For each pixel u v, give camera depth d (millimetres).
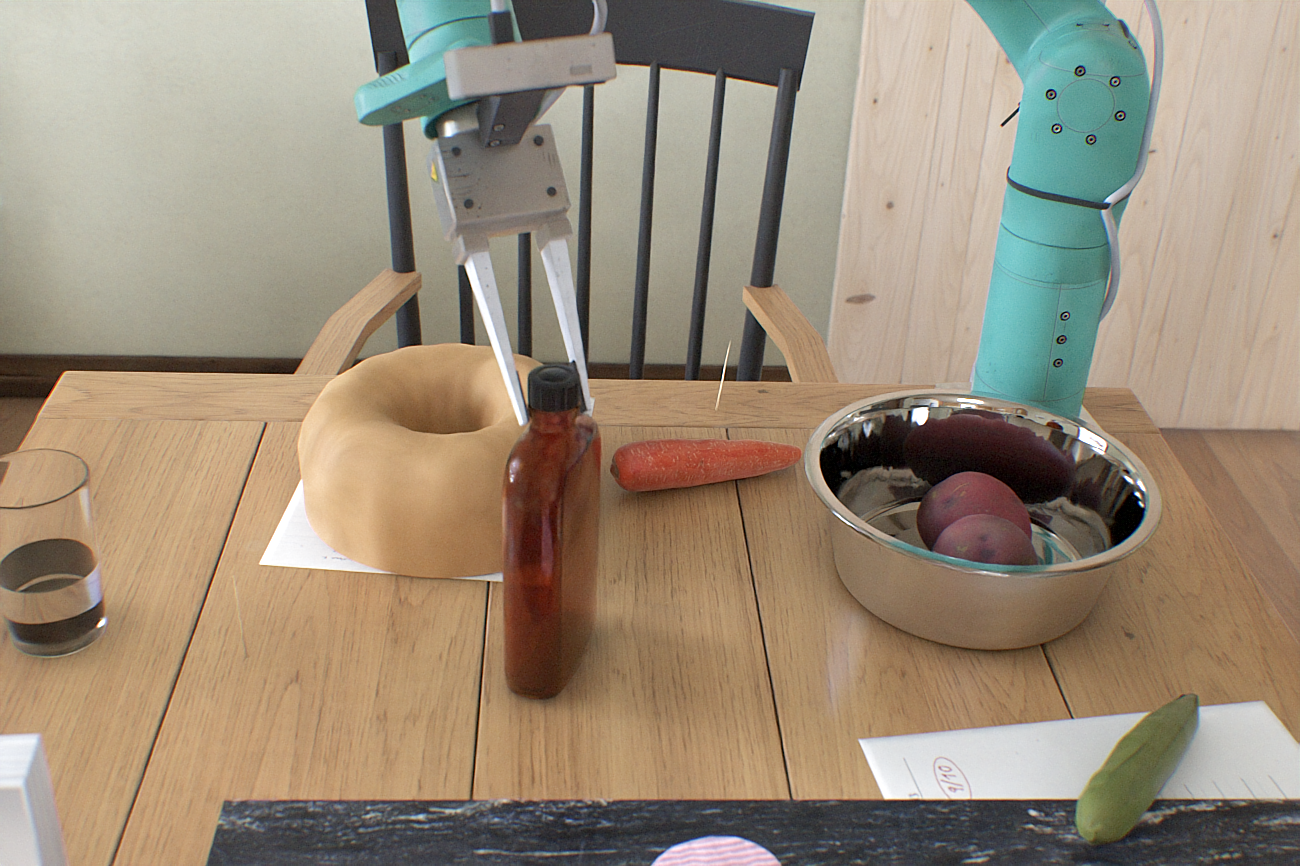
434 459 1054
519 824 875
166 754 914
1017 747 950
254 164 2608
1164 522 1184
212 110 2557
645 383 1347
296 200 2644
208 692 964
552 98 954
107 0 2457
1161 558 1141
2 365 2765
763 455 1200
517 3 1611
